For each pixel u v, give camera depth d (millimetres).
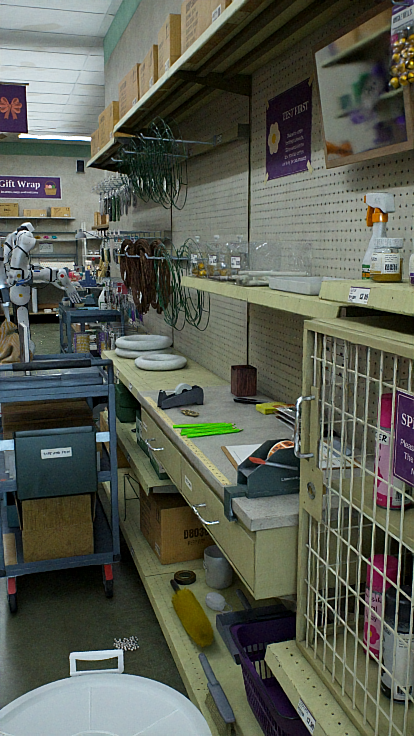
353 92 1535
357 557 1379
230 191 2664
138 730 1321
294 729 1575
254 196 2415
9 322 3096
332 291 1228
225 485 1512
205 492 1685
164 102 2775
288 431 1940
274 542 1359
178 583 2557
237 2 1616
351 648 1342
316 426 1227
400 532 988
